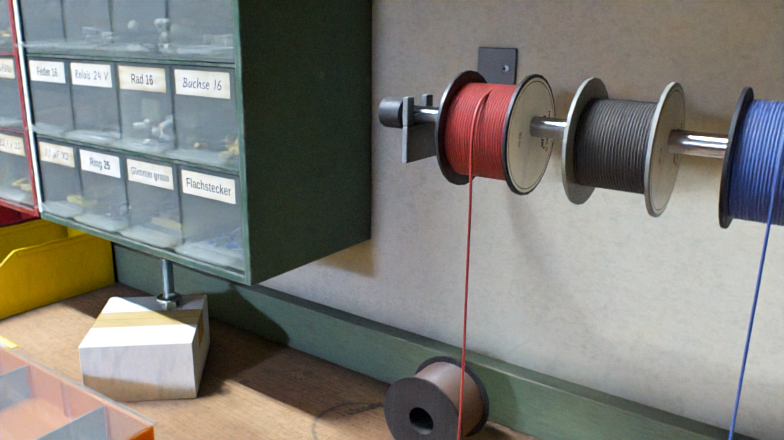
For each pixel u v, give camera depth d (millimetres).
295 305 674
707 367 467
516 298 545
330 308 665
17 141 668
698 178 444
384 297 627
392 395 515
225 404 585
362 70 567
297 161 520
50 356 663
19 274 750
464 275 570
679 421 478
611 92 465
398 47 558
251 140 477
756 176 297
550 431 533
